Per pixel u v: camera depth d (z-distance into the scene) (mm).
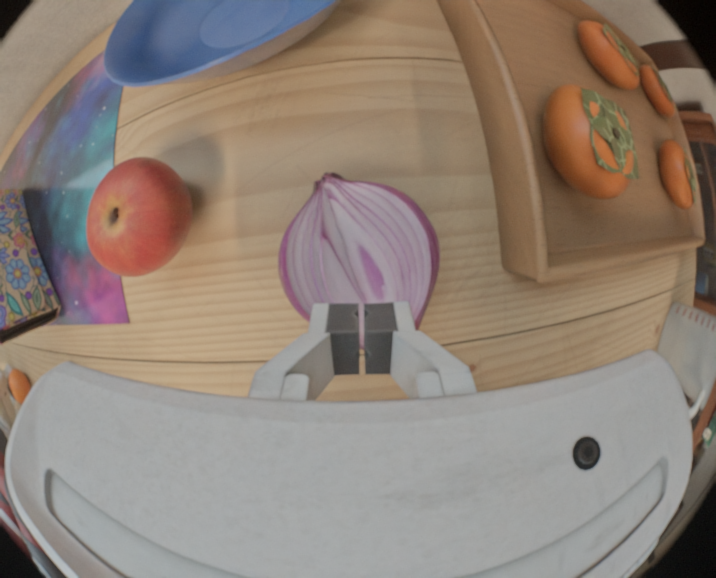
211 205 170
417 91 154
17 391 172
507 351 182
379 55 150
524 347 181
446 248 171
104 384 54
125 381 57
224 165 166
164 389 57
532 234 128
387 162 163
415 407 53
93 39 135
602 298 173
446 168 163
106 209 112
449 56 147
